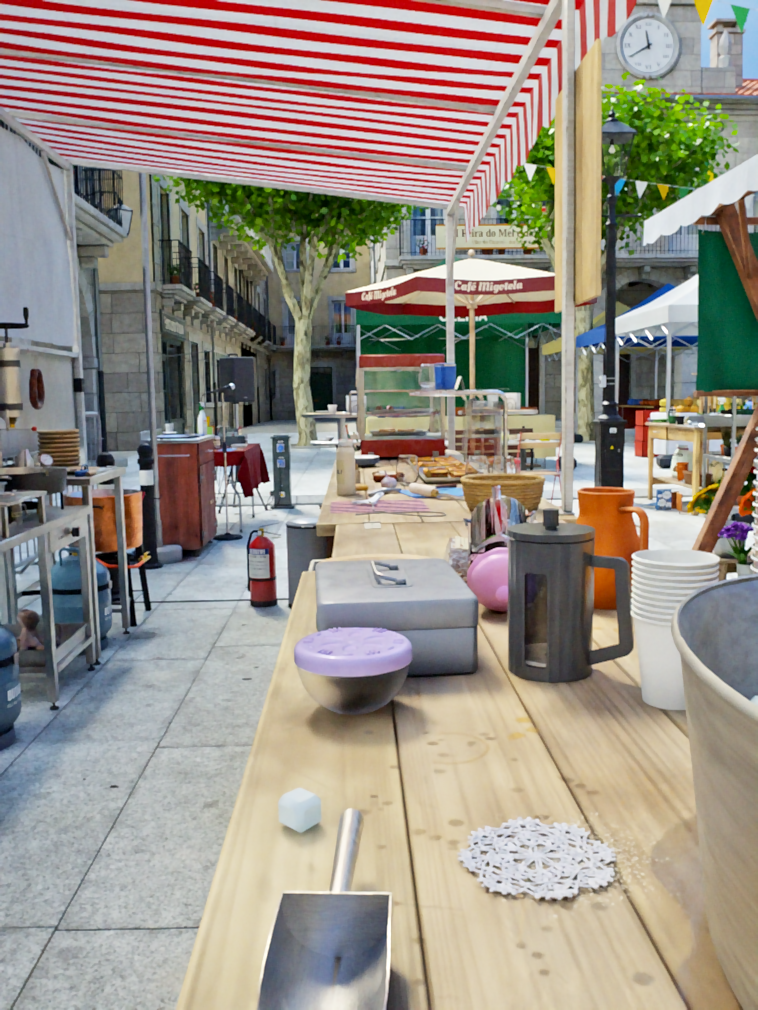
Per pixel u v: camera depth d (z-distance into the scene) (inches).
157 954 73.91
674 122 650.45
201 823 97.27
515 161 135.38
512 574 38.34
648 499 383.13
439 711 34.46
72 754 116.76
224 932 20.24
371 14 101.74
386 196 194.11
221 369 362.73
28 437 168.52
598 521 49.61
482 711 34.37
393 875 22.61
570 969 18.69
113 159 186.73
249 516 351.84
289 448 372.53
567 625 37.32
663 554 35.97
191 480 260.00
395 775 28.67
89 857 90.03
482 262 326.98
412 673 38.56
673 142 654.27
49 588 131.69
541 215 765.51
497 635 45.22
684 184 710.24
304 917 19.21
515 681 37.90
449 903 21.29
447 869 22.86
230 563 252.05
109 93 142.87
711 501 210.96
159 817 98.78
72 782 108.08
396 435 183.95
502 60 110.91
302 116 144.55
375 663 32.69
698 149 677.13
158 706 135.06
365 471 145.57
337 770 29.13
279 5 101.55
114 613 194.68
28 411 168.75
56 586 160.44
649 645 34.06
